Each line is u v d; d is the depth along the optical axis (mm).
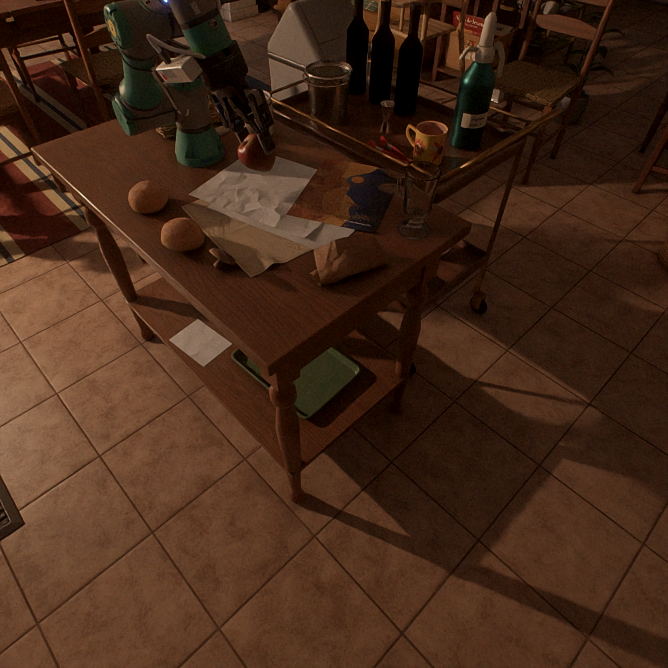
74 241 2330
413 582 1336
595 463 1571
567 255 2265
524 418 1682
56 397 1737
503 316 2005
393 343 1907
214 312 915
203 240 1034
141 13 887
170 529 1430
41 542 1405
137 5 886
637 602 1304
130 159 1287
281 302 933
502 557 1380
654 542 1407
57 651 1229
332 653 1227
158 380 1787
